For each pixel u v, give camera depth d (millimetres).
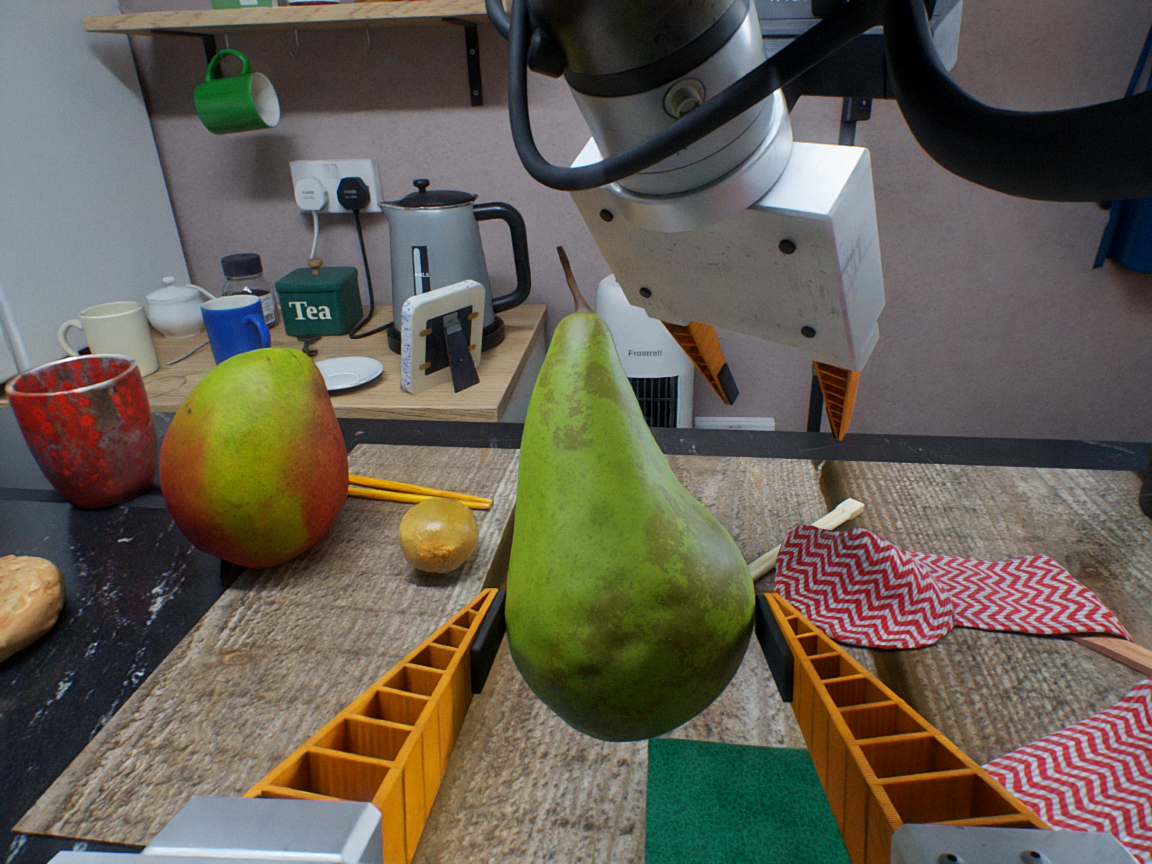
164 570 474
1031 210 1206
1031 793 303
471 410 928
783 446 600
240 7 1112
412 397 961
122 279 1204
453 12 1021
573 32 212
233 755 338
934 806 100
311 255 1317
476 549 479
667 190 254
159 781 327
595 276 1327
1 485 586
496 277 1347
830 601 406
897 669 372
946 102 67
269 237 1360
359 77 1228
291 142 1284
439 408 931
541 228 1301
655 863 260
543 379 167
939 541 470
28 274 1025
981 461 567
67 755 345
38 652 409
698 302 336
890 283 1278
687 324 376
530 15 229
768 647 157
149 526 523
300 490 430
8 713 369
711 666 153
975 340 1304
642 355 1129
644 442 164
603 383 163
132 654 404
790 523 494
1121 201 1123
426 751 115
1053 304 1264
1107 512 493
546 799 311
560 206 1282
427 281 1058
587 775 321
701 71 219
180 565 479
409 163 1278
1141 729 330
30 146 1026
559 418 160
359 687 373
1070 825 290
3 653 393
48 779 333
